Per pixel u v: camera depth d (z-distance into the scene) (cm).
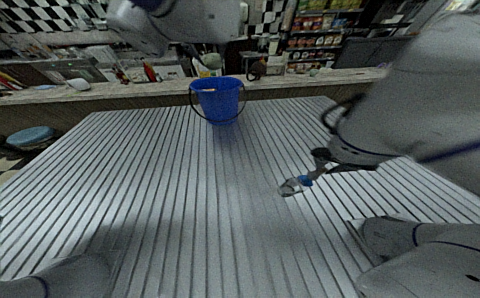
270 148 64.1
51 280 25.5
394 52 238.8
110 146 68.2
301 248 36.0
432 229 26.6
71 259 32.4
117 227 41.0
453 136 9.7
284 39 212.2
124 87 140.3
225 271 33.1
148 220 42.9
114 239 38.7
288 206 44.1
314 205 44.1
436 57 8.4
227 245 36.9
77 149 67.3
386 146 14.8
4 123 158.3
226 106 66.0
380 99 12.4
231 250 36.1
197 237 38.5
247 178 52.3
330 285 30.9
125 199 47.4
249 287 31.1
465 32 7.7
